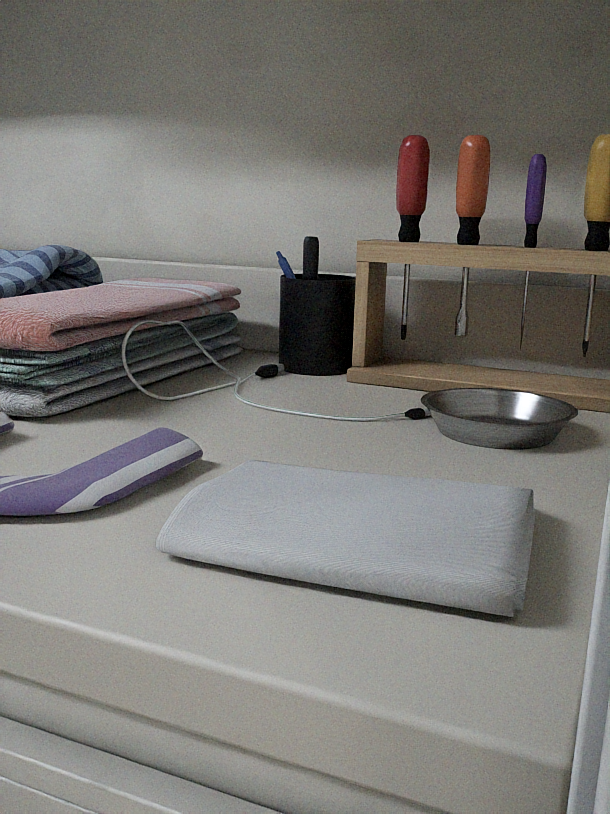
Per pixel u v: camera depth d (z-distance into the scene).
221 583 0.382
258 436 0.626
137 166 1.020
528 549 0.376
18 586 0.373
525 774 0.272
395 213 0.902
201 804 0.322
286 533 0.388
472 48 0.833
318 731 0.302
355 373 0.822
